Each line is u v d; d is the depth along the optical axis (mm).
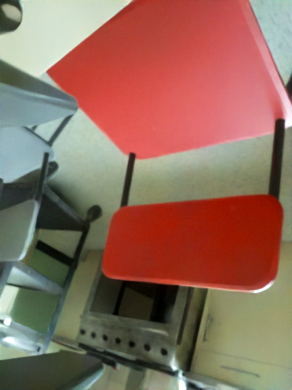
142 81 769
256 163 1559
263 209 704
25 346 2048
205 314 2178
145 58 713
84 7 334
